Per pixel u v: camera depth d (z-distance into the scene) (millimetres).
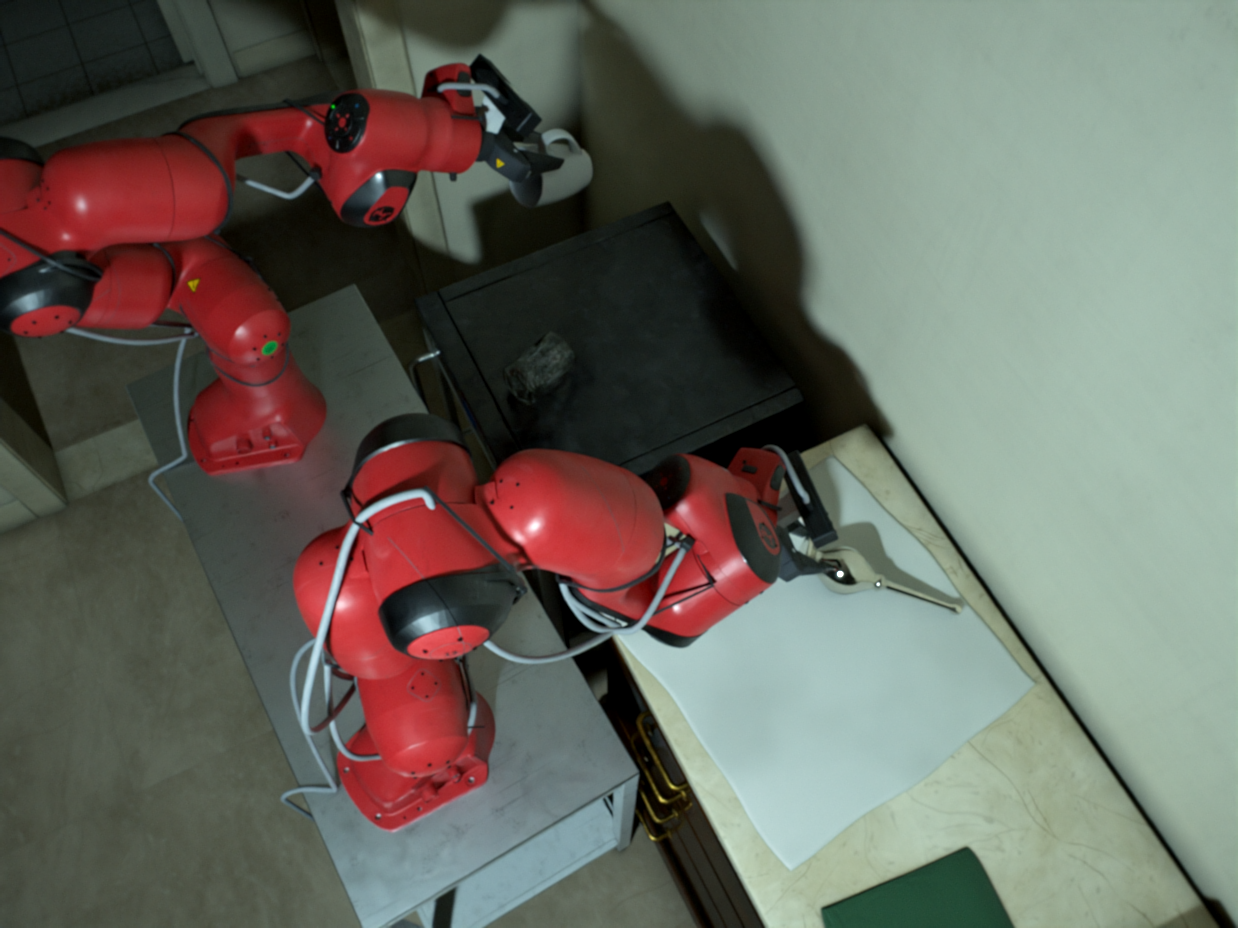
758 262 1706
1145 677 1198
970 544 1448
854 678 1374
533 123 1278
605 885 2091
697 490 1133
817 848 1275
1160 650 1152
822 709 1355
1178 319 933
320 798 1424
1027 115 1003
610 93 2003
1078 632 1289
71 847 2108
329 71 3141
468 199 2270
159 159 1072
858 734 1340
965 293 1217
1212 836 1201
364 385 1731
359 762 1381
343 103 1174
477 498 879
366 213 1255
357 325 1786
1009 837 1283
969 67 1050
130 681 2270
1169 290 929
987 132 1066
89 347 2671
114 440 2546
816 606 1420
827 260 1490
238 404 1573
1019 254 1099
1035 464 1229
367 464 892
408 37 1854
